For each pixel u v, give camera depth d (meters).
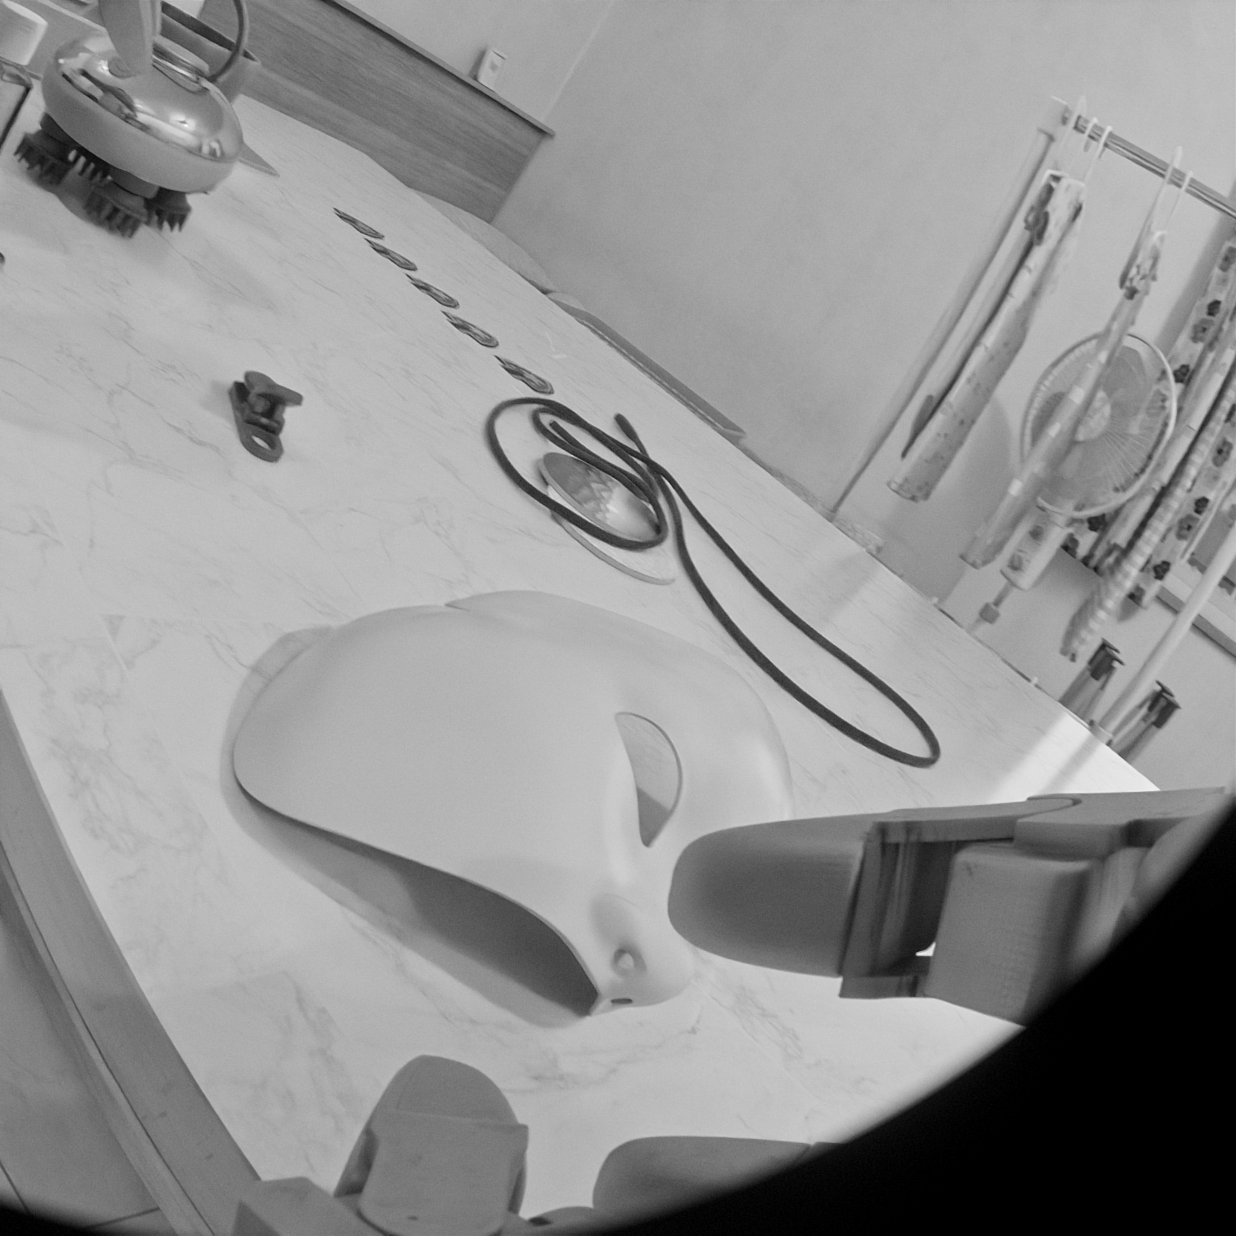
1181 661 1.462
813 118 2.789
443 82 3.146
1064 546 1.767
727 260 2.862
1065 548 1.761
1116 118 2.061
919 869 0.085
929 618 0.630
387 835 0.164
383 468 0.402
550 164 3.472
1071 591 1.775
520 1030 0.138
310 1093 0.107
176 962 0.127
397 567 0.324
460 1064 0.072
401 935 0.157
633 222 3.151
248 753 0.188
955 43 2.496
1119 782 0.428
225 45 0.717
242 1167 0.088
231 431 0.357
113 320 0.390
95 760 0.169
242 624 0.245
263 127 1.107
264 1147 0.092
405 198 1.218
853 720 0.372
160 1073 0.106
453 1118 0.054
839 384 2.473
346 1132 0.100
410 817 0.168
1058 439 0.726
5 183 0.462
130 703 0.192
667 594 0.426
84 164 0.540
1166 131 1.934
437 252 0.981
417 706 0.197
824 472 2.415
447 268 0.928
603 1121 0.115
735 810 0.196
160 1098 0.104
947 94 2.478
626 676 0.223
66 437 0.286
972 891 0.066
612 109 3.353
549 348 0.839
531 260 3.120
